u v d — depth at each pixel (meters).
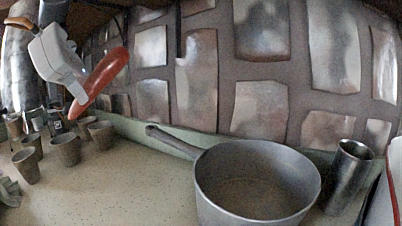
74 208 0.162
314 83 0.195
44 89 0.568
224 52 0.266
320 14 0.152
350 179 0.118
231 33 0.249
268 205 0.198
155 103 0.378
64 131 0.470
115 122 0.486
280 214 0.175
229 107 0.291
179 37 0.290
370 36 0.106
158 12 0.305
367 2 0.071
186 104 0.332
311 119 0.211
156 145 0.396
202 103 0.313
